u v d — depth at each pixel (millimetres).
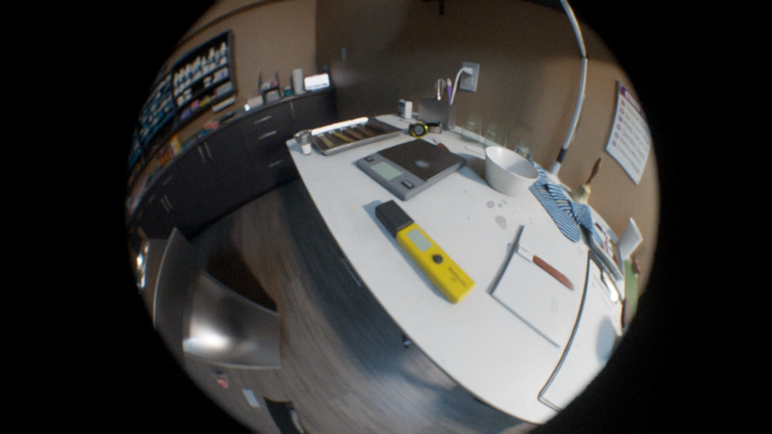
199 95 541
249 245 1009
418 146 372
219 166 914
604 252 122
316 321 701
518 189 252
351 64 931
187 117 507
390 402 381
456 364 96
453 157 338
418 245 177
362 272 172
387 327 713
